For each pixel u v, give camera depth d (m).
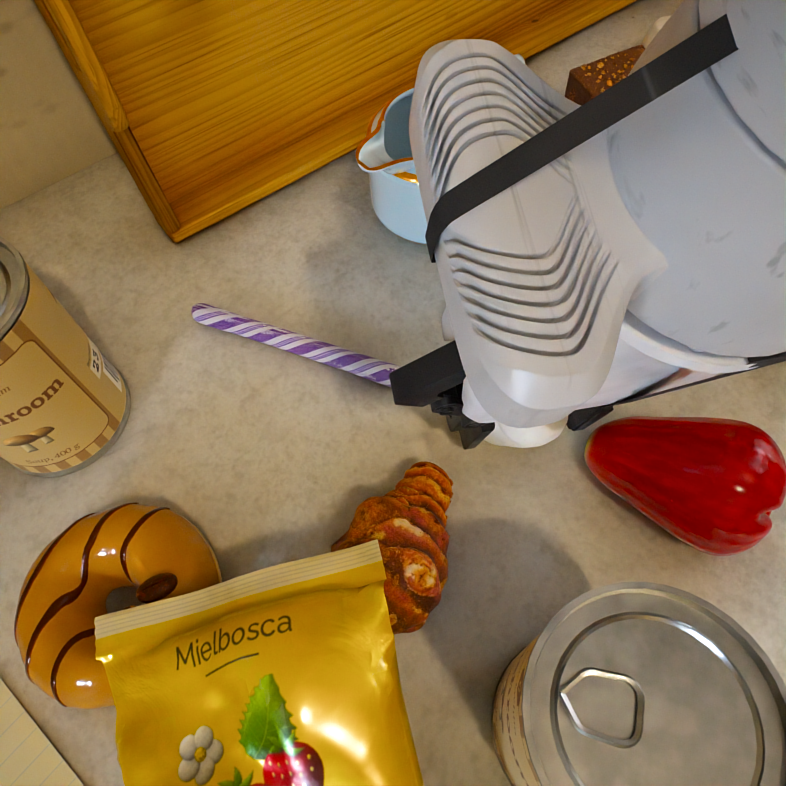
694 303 0.137
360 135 0.435
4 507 0.342
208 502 0.336
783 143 0.101
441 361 0.233
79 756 0.284
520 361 0.122
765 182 0.108
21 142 0.427
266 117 0.432
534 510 0.324
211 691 0.237
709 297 0.133
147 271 0.414
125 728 0.243
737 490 0.263
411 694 0.287
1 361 0.268
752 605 0.296
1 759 0.284
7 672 0.302
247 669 0.226
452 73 0.142
